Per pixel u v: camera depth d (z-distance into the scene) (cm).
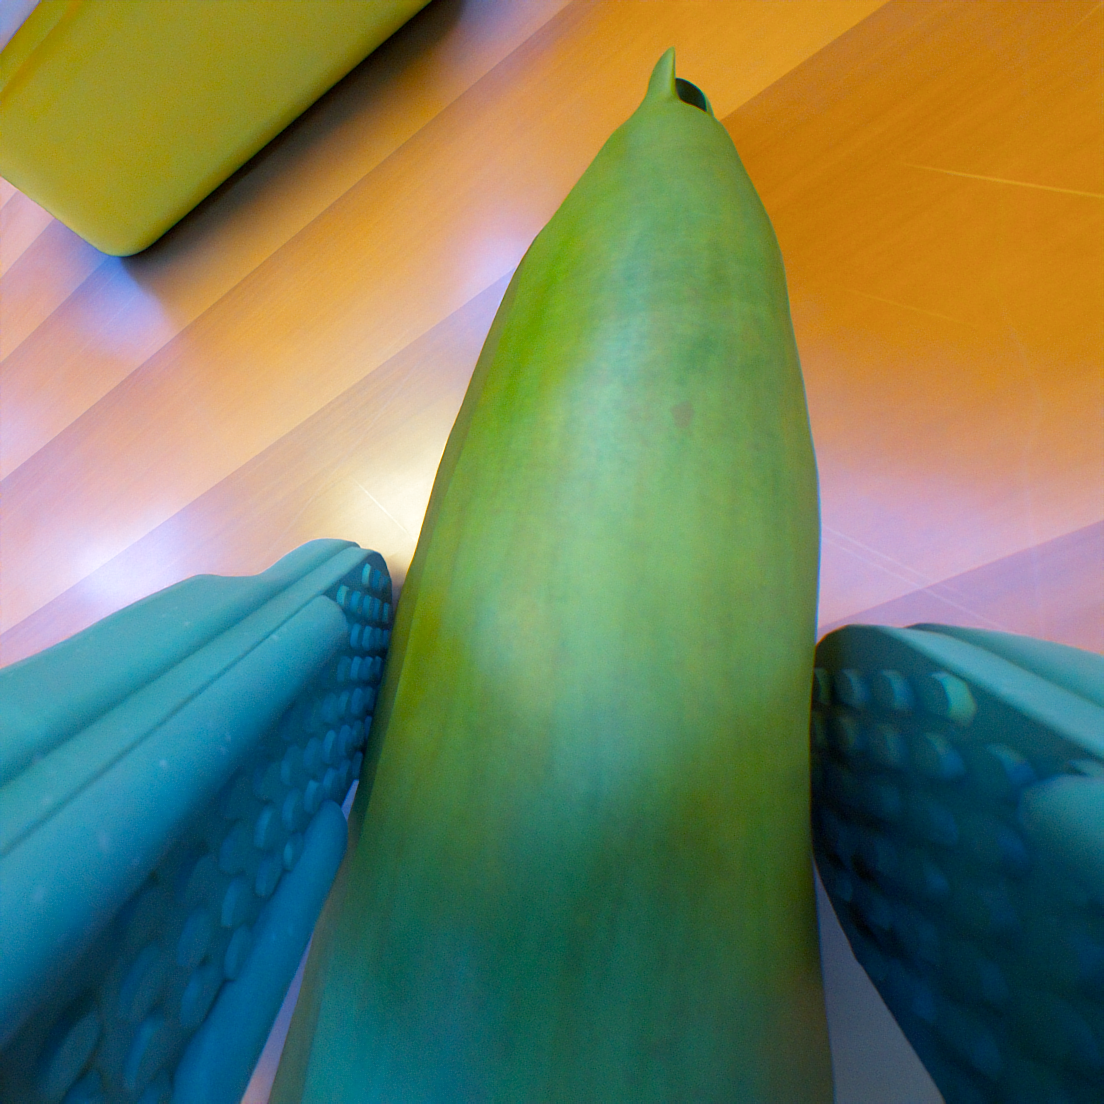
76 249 15.7
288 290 10.1
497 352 5.2
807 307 5.6
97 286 14.3
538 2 8.8
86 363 13.5
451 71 9.5
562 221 5.4
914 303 5.2
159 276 12.8
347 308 9.2
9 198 20.0
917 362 5.1
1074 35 5.1
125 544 10.6
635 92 7.4
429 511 5.5
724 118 6.7
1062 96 5.0
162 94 9.4
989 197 5.1
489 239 8.0
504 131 8.5
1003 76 5.3
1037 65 5.2
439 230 8.6
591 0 8.3
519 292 5.4
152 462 10.9
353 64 10.4
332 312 9.4
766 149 6.3
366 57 10.6
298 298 9.9
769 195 6.1
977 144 5.3
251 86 9.9
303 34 9.4
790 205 6.0
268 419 9.5
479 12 9.5
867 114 5.9
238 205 11.8
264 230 11.1
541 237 5.6
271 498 8.9
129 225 11.9
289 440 9.0
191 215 12.8
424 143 9.3
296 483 8.7
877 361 5.2
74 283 15.1
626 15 7.9
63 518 12.0
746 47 6.8
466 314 7.9
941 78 5.6
